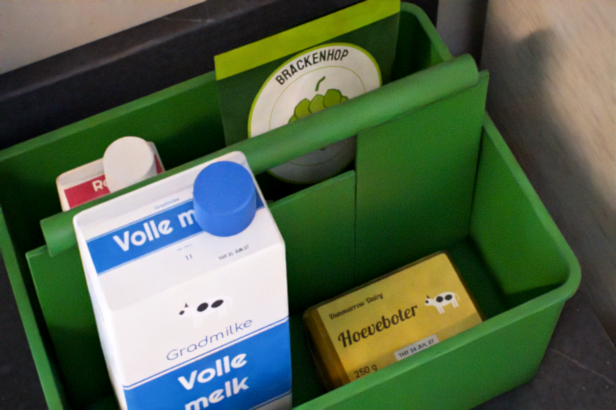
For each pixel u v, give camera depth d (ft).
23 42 2.555
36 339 2.223
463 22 3.139
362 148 2.326
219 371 2.094
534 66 2.806
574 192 2.800
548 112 2.807
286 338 2.117
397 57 2.762
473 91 2.359
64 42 2.603
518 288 2.530
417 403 2.344
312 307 2.477
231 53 2.278
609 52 2.469
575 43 2.592
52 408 2.145
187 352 2.013
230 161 1.961
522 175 2.417
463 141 2.457
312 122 2.215
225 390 2.143
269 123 2.407
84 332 2.333
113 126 2.527
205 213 1.911
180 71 2.716
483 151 2.519
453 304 2.474
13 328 2.625
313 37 2.344
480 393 2.450
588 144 2.668
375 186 2.429
